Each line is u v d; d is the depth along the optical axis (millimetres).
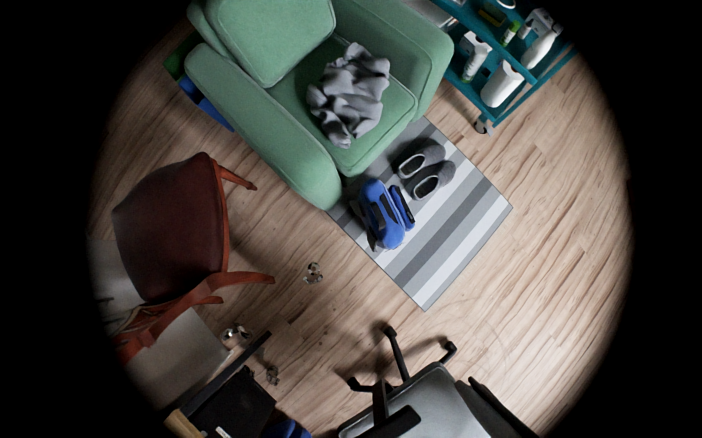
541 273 1166
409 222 997
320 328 1176
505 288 1167
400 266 1180
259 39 598
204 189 721
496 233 1185
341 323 1175
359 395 1150
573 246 1169
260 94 638
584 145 1202
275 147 617
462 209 1190
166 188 688
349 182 1013
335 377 1159
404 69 758
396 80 822
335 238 1200
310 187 636
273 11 558
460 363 1149
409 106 808
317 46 798
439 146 1158
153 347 756
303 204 1213
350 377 1158
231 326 1114
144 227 677
